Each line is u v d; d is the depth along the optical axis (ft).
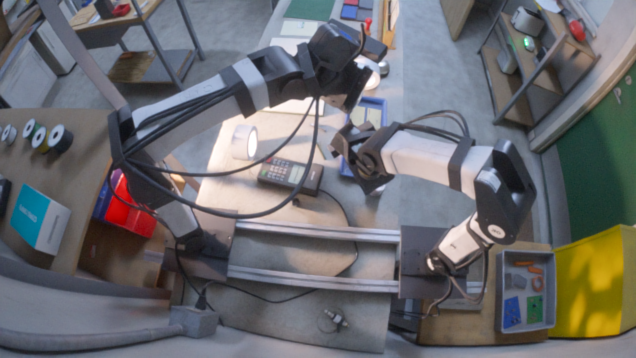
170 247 2.263
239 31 8.068
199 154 6.306
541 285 2.846
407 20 8.446
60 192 1.594
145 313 1.700
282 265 2.380
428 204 5.902
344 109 1.729
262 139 2.864
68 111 1.898
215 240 2.299
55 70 7.358
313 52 1.262
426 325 2.755
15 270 0.872
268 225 2.432
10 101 5.004
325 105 3.042
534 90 6.428
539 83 5.127
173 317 1.515
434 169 1.309
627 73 2.959
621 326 1.536
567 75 4.925
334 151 2.187
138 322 1.390
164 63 5.803
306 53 1.247
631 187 3.075
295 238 2.475
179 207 1.585
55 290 1.178
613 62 3.188
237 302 2.244
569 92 4.876
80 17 4.649
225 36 7.981
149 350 0.995
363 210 2.584
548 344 2.362
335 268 2.377
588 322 2.130
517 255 3.019
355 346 2.118
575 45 3.769
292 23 3.626
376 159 1.589
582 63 4.297
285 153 2.803
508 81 6.998
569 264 2.819
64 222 1.477
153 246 2.628
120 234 2.660
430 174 1.362
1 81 4.275
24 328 0.501
